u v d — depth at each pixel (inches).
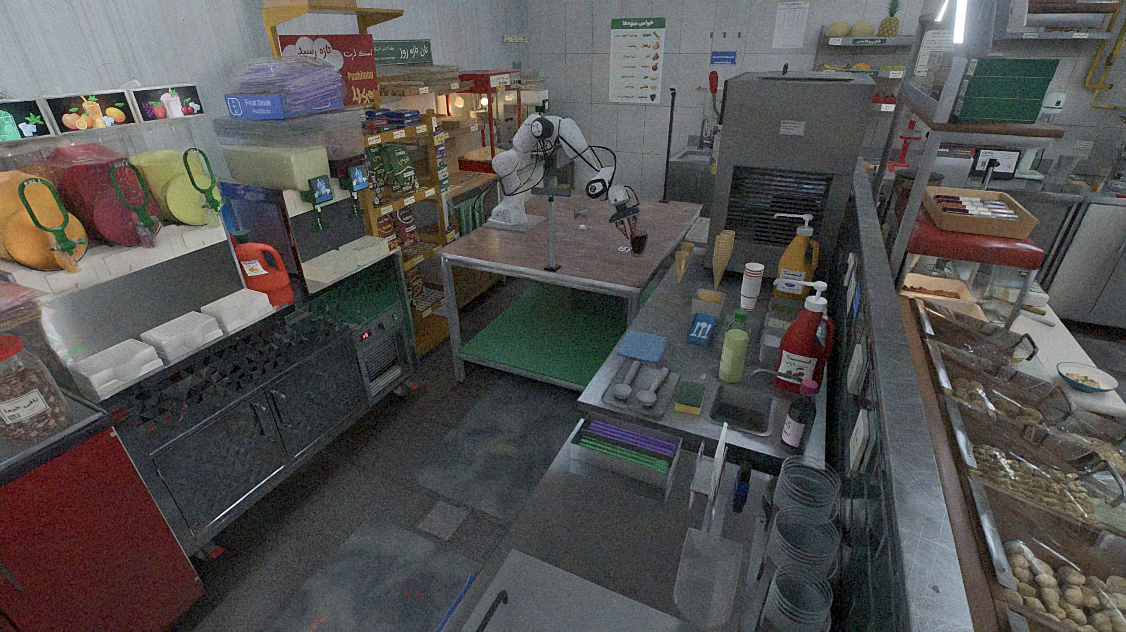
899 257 52.46
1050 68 43.32
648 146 177.52
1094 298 122.72
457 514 83.17
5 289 47.02
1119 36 116.65
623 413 51.35
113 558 56.36
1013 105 45.27
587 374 100.96
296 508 84.07
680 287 76.81
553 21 172.68
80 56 72.07
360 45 105.29
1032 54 125.65
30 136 48.27
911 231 51.00
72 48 71.10
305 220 82.68
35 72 68.14
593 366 103.38
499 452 94.78
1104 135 126.32
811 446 46.80
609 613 33.58
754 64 152.89
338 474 90.63
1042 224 121.54
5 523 47.10
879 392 34.03
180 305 67.64
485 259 94.94
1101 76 120.96
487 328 117.50
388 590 71.13
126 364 57.95
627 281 85.58
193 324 65.99
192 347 64.81
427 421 102.98
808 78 65.55
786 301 67.36
